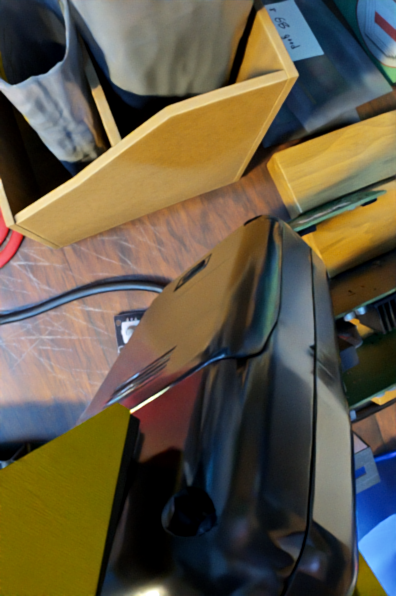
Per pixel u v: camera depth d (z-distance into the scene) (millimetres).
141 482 60
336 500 60
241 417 60
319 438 66
